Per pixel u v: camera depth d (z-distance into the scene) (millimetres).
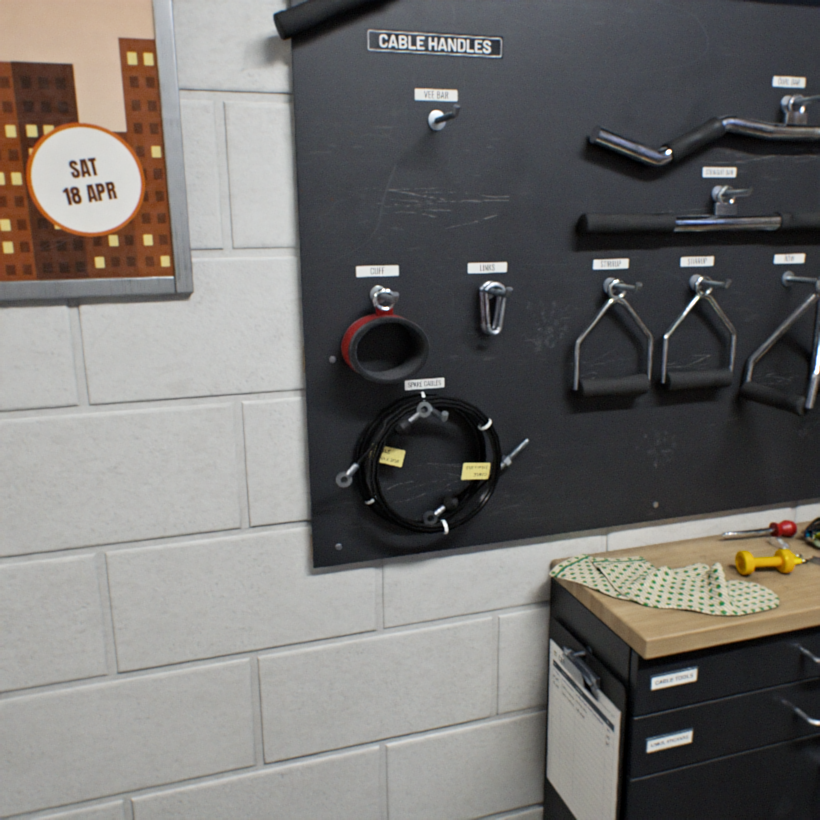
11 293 990
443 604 1294
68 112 969
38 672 1117
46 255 996
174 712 1192
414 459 1203
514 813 1439
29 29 938
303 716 1259
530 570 1331
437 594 1287
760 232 1304
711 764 1189
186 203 1029
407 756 1336
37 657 1112
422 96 1088
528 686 1382
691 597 1173
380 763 1328
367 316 1116
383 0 1046
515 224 1170
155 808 1216
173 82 993
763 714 1200
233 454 1134
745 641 1156
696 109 1219
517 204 1164
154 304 1057
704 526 1423
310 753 1278
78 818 1182
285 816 1289
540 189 1170
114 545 1115
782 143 1279
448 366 1187
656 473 1345
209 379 1101
